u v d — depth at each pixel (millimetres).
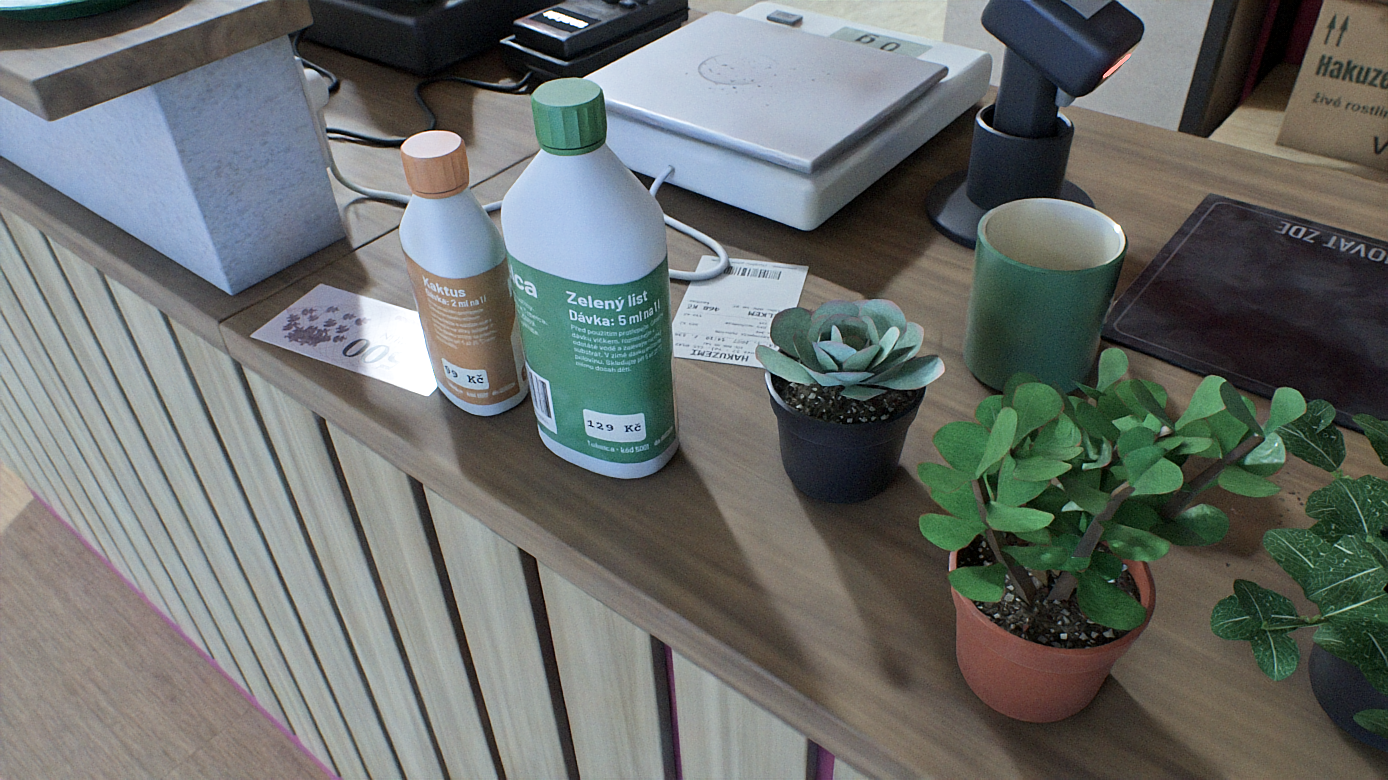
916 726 461
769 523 558
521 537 581
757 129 775
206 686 1593
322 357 687
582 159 482
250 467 865
